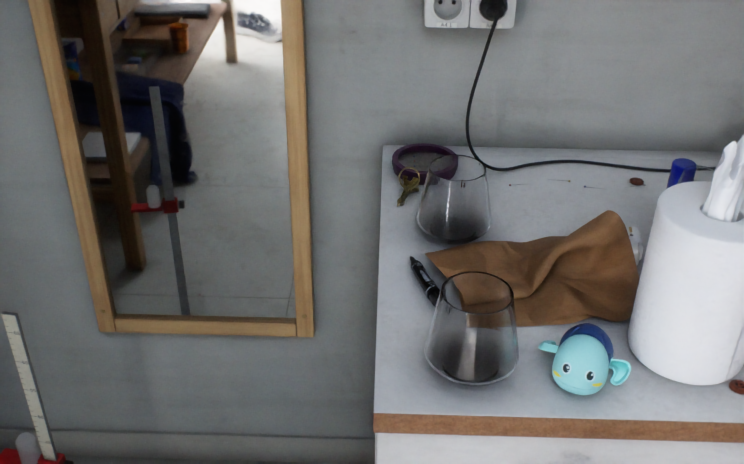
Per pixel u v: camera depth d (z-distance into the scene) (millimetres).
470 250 1027
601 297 988
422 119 1307
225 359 1590
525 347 913
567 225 1128
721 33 1218
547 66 1253
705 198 836
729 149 774
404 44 1241
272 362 1591
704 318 815
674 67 1248
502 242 1070
